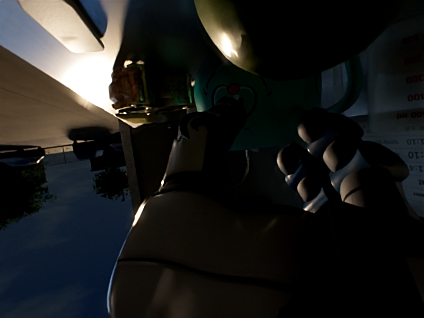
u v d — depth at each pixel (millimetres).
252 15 53
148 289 51
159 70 275
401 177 88
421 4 189
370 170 90
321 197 117
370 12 51
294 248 52
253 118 168
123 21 153
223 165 95
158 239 57
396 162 95
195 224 58
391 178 85
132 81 231
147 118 450
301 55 59
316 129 116
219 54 178
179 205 62
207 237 57
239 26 57
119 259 62
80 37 155
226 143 107
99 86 305
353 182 91
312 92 175
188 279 51
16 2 119
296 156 136
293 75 72
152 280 52
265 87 161
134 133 1690
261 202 1292
